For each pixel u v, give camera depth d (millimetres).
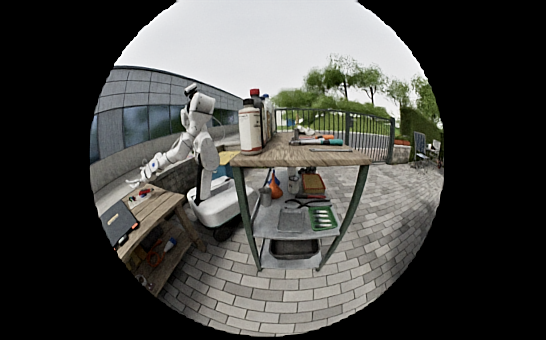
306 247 691
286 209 593
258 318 191
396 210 751
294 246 718
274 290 430
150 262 274
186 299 199
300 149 429
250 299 352
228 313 202
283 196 739
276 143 560
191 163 1576
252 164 345
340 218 1015
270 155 373
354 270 412
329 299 258
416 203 580
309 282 454
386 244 456
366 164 291
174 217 1051
